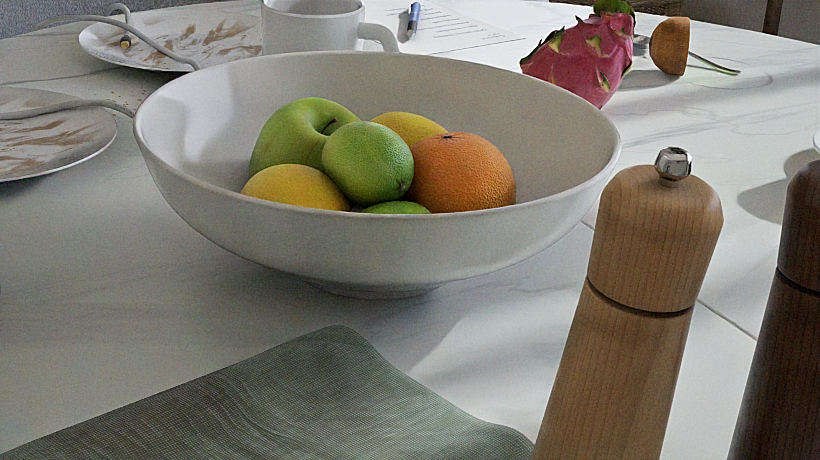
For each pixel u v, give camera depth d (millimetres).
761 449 537
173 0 1663
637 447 505
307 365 641
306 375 635
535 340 701
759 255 822
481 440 585
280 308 721
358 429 602
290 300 730
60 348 667
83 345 671
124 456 568
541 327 716
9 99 989
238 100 833
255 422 602
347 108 869
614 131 744
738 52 1274
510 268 785
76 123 954
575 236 835
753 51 1281
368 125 713
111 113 1009
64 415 609
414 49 1220
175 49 1163
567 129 802
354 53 869
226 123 823
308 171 712
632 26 1012
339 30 959
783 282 515
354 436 596
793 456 529
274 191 703
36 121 965
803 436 524
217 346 677
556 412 515
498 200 728
